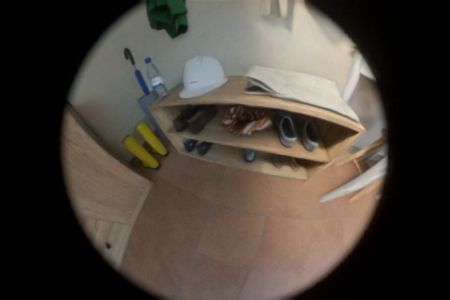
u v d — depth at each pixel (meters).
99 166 0.216
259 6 0.144
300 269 0.153
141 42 0.329
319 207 0.337
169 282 0.160
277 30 0.215
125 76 0.433
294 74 0.286
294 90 0.229
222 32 0.293
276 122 0.428
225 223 0.407
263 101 0.221
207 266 0.255
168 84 0.635
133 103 0.595
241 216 0.420
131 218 0.353
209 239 0.356
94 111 0.283
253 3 0.138
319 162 0.350
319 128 0.378
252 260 0.260
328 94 0.219
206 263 0.267
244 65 0.415
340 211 0.259
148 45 0.359
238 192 0.507
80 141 0.124
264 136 0.415
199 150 0.616
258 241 0.321
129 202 0.364
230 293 0.139
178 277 0.195
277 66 0.358
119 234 0.234
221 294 0.136
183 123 0.508
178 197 0.520
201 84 0.313
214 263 0.267
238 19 0.223
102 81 0.269
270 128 0.443
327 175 0.434
